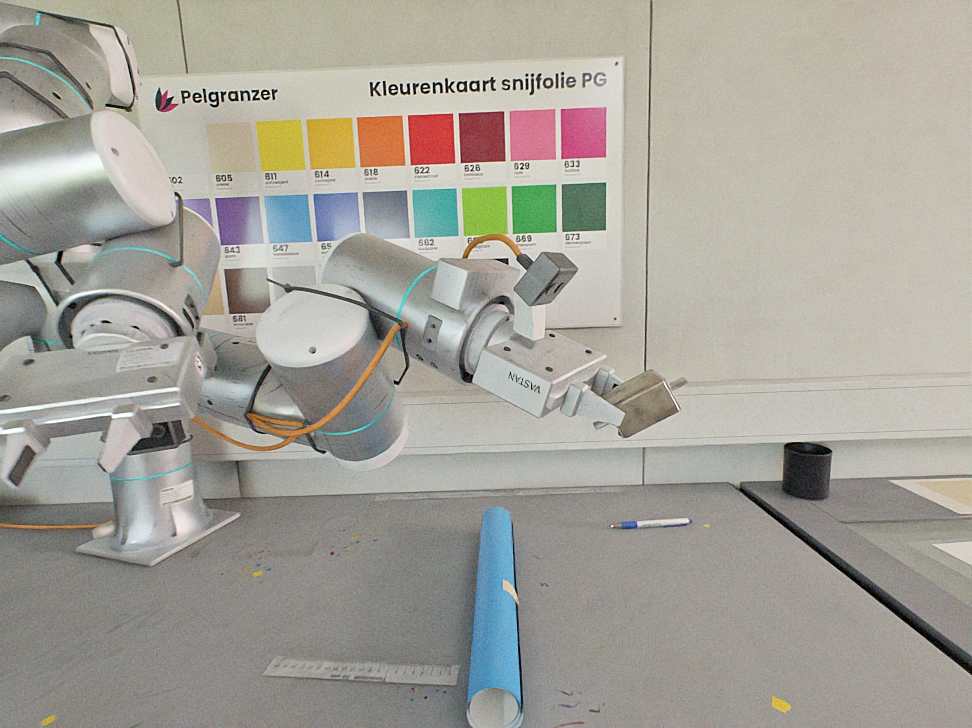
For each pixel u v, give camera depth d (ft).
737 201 2.994
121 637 1.951
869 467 3.273
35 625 2.045
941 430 3.035
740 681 1.620
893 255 3.042
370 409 1.533
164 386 1.120
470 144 2.922
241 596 2.194
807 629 1.851
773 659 1.709
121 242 1.417
